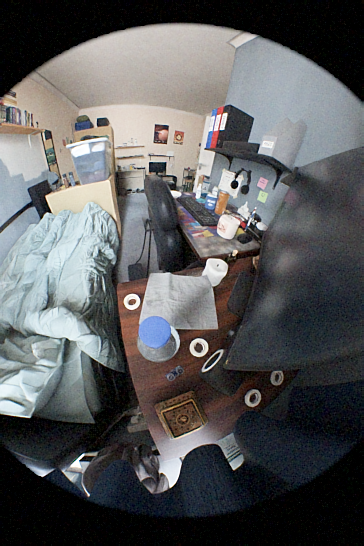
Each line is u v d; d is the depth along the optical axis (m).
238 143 0.487
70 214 0.954
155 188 0.395
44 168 0.801
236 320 0.343
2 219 0.394
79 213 1.022
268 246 0.321
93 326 0.455
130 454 0.103
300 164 0.375
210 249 0.510
